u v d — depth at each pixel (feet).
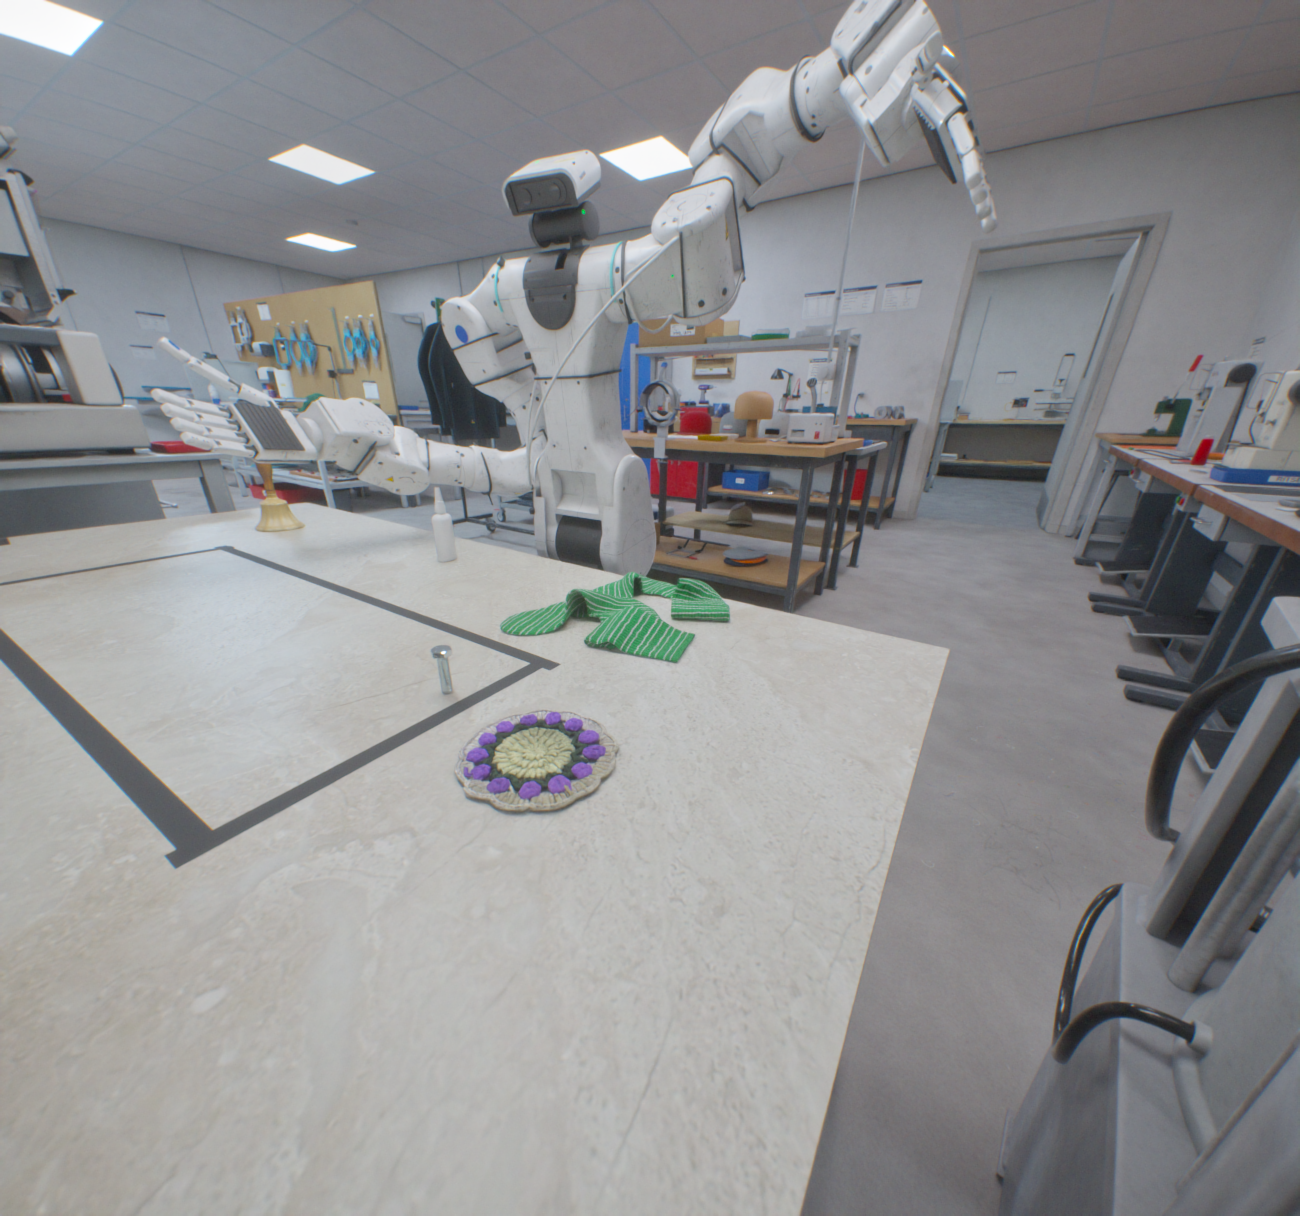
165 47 9.535
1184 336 12.220
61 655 1.791
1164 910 1.776
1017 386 24.892
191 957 0.847
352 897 0.941
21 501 4.510
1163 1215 1.133
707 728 1.429
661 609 2.262
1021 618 8.694
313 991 0.798
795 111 2.480
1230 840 1.733
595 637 1.899
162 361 22.691
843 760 1.313
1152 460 8.076
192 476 4.032
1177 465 7.421
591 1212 0.591
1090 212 12.412
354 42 9.262
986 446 26.201
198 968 0.831
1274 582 5.402
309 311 16.536
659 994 0.794
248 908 0.924
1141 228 12.147
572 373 2.897
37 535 3.215
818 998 0.795
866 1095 2.704
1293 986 1.163
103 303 21.005
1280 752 1.601
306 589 2.428
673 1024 0.758
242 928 0.890
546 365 2.963
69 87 10.852
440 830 1.082
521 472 3.344
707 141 2.772
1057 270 23.060
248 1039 0.742
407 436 3.048
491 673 1.703
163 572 2.618
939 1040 2.940
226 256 23.679
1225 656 5.834
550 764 1.260
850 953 0.859
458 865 1.002
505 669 1.730
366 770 1.255
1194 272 11.860
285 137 12.716
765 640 1.975
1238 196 11.231
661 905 0.928
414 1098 0.681
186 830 1.085
